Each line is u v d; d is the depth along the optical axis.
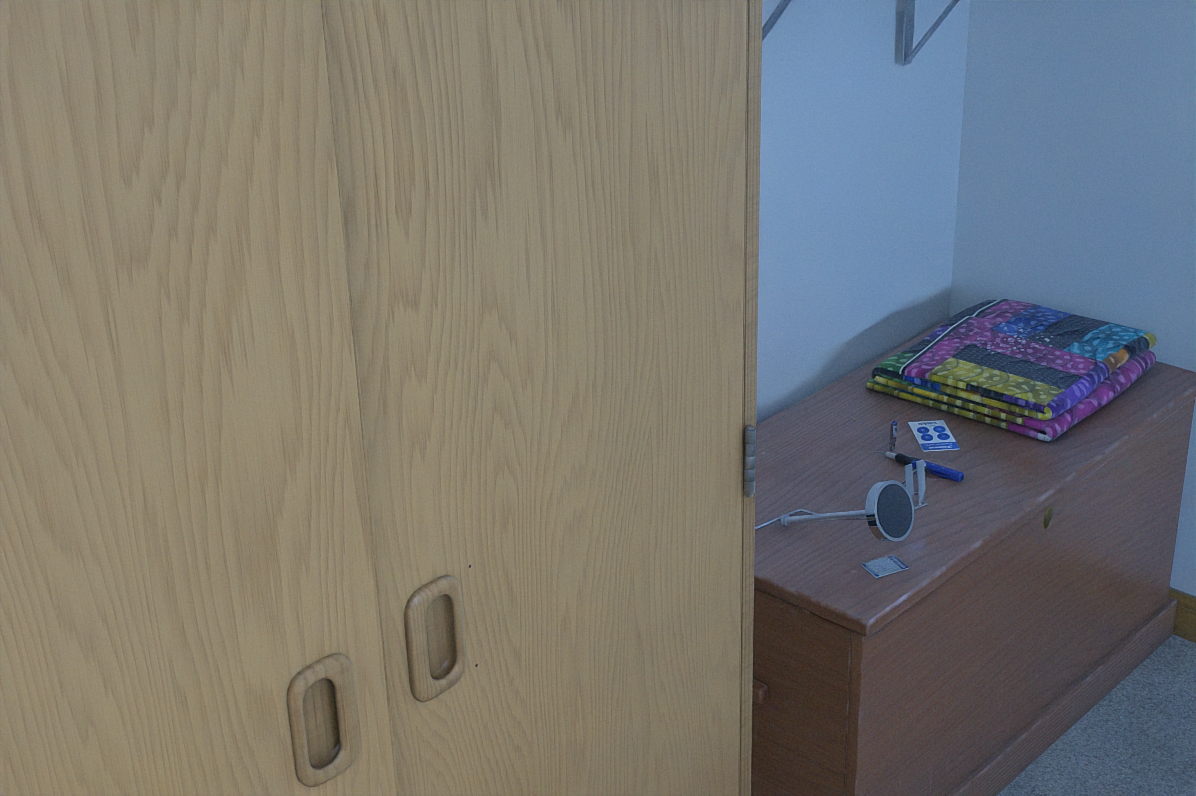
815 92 2.644
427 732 1.428
